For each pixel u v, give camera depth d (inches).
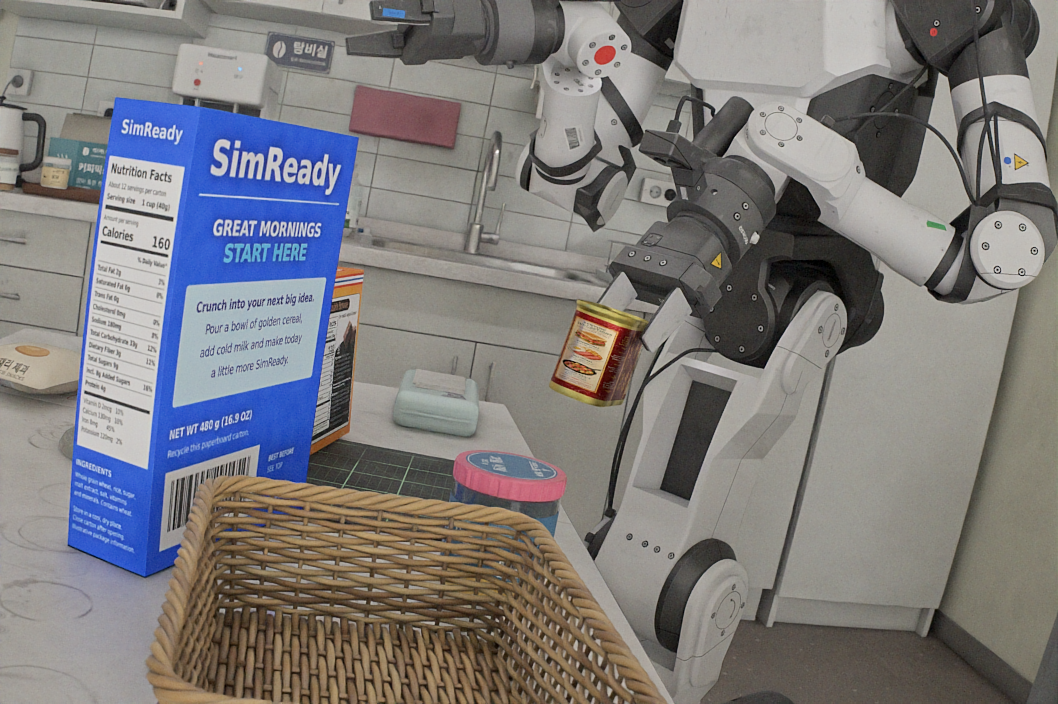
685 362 48.37
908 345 107.42
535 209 122.38
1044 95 104.98
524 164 52.83
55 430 36.99
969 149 39.53
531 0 42.44
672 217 40.57
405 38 43.83
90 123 108.25
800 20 42.09
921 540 111.65
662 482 49.62
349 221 108.45
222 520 24.59
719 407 48.16
